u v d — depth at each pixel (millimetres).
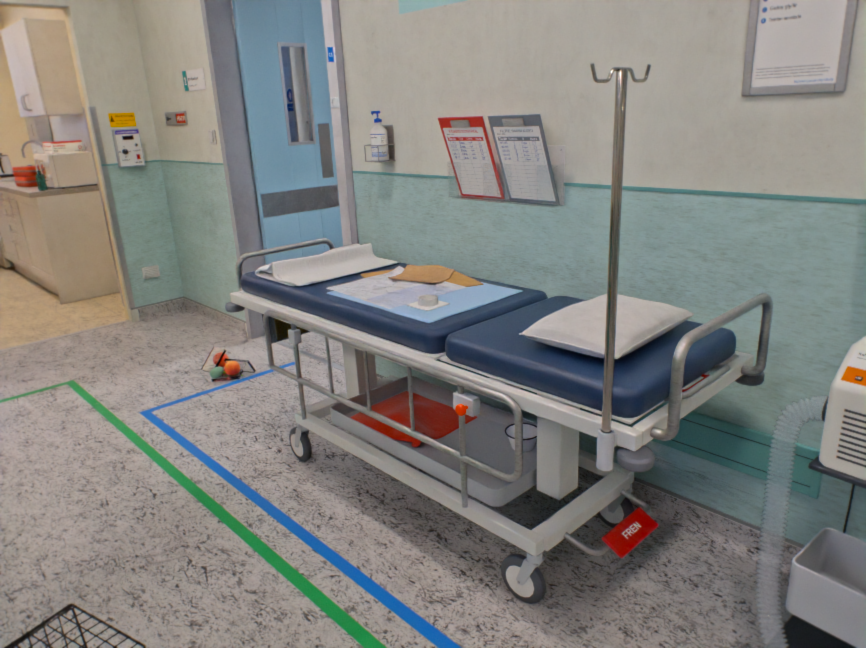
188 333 4454
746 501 2031
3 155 6664
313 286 2417
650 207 2018
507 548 2141
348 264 2709
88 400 3439
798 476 1877
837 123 1604
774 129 1710
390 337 2001
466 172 2481
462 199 2593
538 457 1996
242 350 4081
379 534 2241
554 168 2235
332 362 3811
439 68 2508
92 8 4182
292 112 8682
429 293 2236
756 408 1933
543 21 2128
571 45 2076
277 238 4211
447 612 1880
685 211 1940
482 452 2264
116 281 5580
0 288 5951
